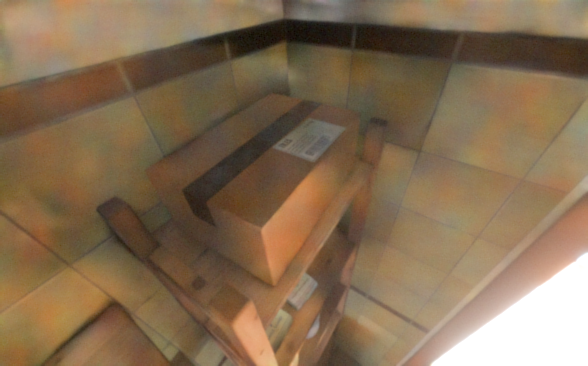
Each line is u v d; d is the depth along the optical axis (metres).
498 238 0.586
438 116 0.506
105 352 0.391
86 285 0.400
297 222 0.368
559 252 0.518
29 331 0.354
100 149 0.350
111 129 0.353
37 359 0.376
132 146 0.386
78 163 0.334
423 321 0.969
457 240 0.656
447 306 0.835
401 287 0.923
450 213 0.621
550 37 0.360
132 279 0.470
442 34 0.426
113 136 0.359
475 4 0.388
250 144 0.411
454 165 0.545
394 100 0.538
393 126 0.574
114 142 0.362
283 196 0.314
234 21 0.472
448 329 0.896
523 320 1.918
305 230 0.415
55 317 0.377
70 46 0.293
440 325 0.933
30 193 0.303
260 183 0.335
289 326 0.627
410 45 0.462
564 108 0.392
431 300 0.866
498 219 0.559
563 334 1.484
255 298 0.361
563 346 1.417
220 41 0.453
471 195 0.563
